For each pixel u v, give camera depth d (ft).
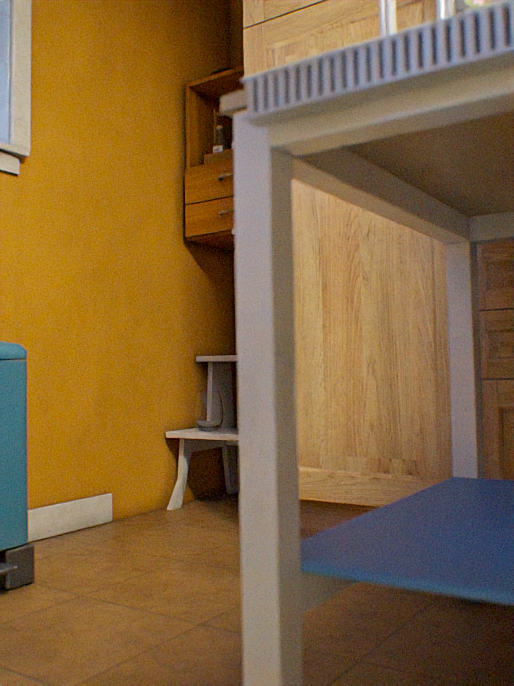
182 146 8.084
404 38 2.033
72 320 6.616
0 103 6.166
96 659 3.537
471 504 3.453
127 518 7.020
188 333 8.031
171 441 7.707
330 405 5.789
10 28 6.151
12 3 6.148
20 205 6.175
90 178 6.880
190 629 3.940
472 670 3.317
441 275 5.290
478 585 2.164
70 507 6.445
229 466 8.343
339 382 5.749
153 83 7.711
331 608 4.246
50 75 6.512
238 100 2.477
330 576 2.672
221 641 3.754
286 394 2.462
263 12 6.280
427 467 5.321
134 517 7.064
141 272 7.428
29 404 6.166
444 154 3.067
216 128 8.278
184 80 8.165
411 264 5.431
